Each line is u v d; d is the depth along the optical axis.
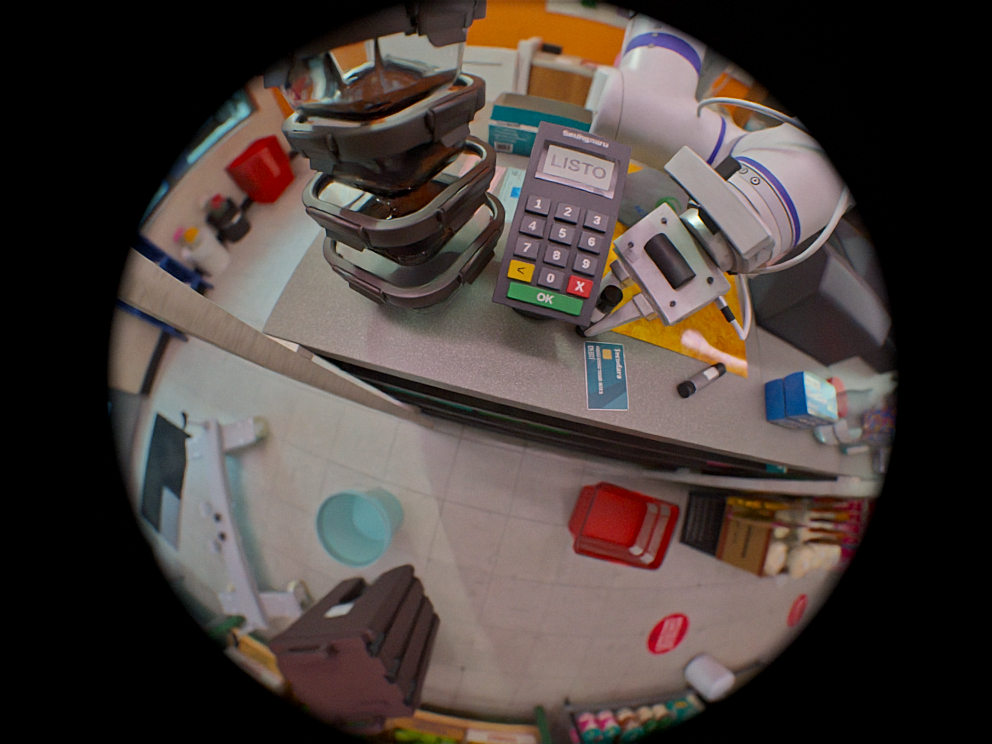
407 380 0.496
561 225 0.184
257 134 1.226
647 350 0.316
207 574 0.831
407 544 1.050
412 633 0.698
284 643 0.439
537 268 0.198
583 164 0.171
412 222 0.160
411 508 1.098
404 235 0.167
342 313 0.301
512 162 0.401
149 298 0.091
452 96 0.113
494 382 0.291
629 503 1.160
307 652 0.406
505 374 0.294
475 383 0.289
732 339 0.333
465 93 0.114
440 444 1.185
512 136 0.372
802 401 0.243
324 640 0.467
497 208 0.259
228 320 0.170
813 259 0.232
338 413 1.183
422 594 0.971
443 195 0.169
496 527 1.103
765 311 0.334
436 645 0.912
